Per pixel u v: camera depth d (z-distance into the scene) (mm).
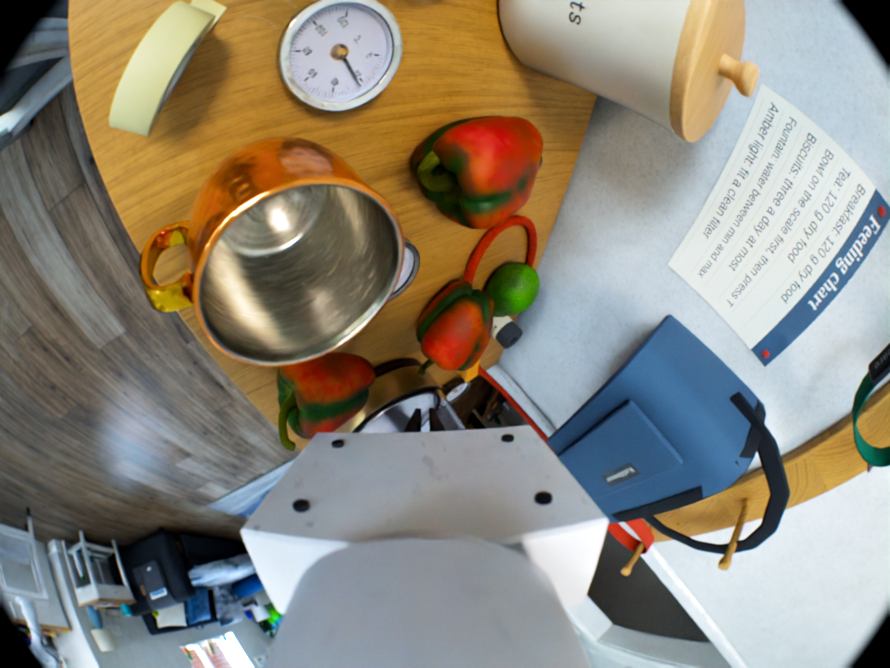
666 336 246
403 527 84
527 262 405
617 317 390
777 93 101
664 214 271
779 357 206
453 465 122
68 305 484
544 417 635
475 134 151
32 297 344
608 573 1946
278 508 87
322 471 115
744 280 219
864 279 94
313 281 182
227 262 155
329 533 78
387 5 104
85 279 505
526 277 344
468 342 311
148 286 83
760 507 238
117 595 832
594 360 459
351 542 75
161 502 1394
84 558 770
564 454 357
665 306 319
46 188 254
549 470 113
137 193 97
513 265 353
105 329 645
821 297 145
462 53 151
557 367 542
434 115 181
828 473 143
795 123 102
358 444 142
